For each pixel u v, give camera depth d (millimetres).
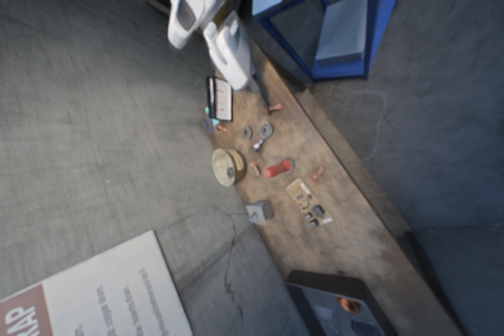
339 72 791
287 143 392
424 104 696
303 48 1010
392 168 845
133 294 317
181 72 851
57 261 280
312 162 355
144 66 683
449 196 719
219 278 445
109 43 618
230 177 573
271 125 408
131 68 628
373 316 284
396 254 281
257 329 443
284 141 397
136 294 320
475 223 684
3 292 235
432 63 648
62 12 549
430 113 691
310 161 358
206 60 1148
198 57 1085
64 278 273
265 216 466
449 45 606
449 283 541
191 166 578
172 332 326
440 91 653
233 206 613
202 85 928
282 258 552
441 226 767
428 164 740
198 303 384
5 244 255
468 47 578
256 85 293
